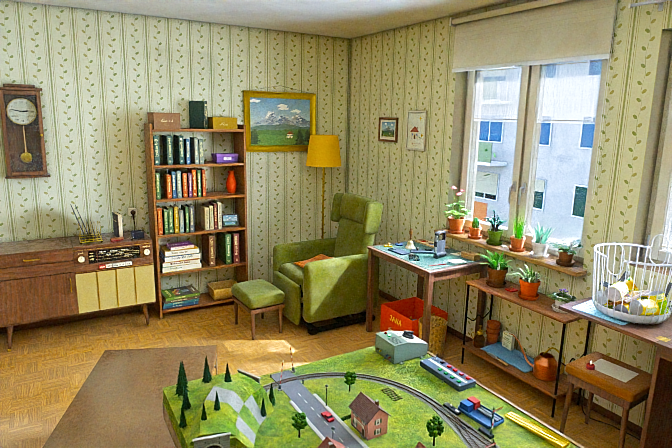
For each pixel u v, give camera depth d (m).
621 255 2.733
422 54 4.014
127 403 2.172
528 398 3.078
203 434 1.282
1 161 3.604
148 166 4.026
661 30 2.452
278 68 4.578
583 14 2.784
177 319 4.163
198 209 4.436
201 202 4.439
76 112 3.798
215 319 4.183
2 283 3.393
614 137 2.710
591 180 2.952
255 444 1.381
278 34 4.517
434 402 1.604
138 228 4.198
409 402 1.605
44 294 3.543
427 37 3.945
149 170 4.002
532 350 3.315
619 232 2.732
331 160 4.583
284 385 1.686
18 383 3.108
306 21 4.062
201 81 4.242
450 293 3.970
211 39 4.219
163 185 4.240
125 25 3.860
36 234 3.810
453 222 3.771
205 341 3.770
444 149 3.889
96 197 3.984
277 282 4.148
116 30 3.834
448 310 4.008
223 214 4.395
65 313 3.639
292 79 4.670
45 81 3.654
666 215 2.622
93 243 3.707
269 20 4.049
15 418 2.748
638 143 2.601
